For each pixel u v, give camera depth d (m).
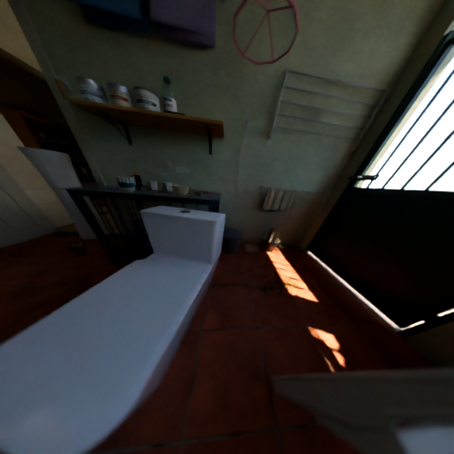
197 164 1.003
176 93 0.769
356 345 0.617
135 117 0.714
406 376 0.192
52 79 0.702
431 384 0.173
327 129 0.921
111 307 0.372
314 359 0.551
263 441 0.364
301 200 1.247
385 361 0.567
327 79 0.756
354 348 0.604
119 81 0.727
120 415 0.222
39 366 0.252
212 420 0.389
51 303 0.676
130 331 0.321
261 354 0.551
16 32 1.115
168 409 0.400
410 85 0.736
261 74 0.745
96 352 0.279
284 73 0.748
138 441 0.348
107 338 0.303
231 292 0.848
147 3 0.593
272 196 1.123
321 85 0.787
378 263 0.815
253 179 1.099
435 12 0.656
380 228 0.822
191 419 0.387
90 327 0.321
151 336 0.315
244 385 0.462
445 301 0.558
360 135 0.934
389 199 0.791
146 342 0.303
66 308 0.360
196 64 0.708
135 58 0.683
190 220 0.518
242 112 0.838
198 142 0.919
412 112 0.807
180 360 0.510
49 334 0.301
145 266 0.546
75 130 0.832
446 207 0.585
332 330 0.674
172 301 0.407
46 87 2.102
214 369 0.495
